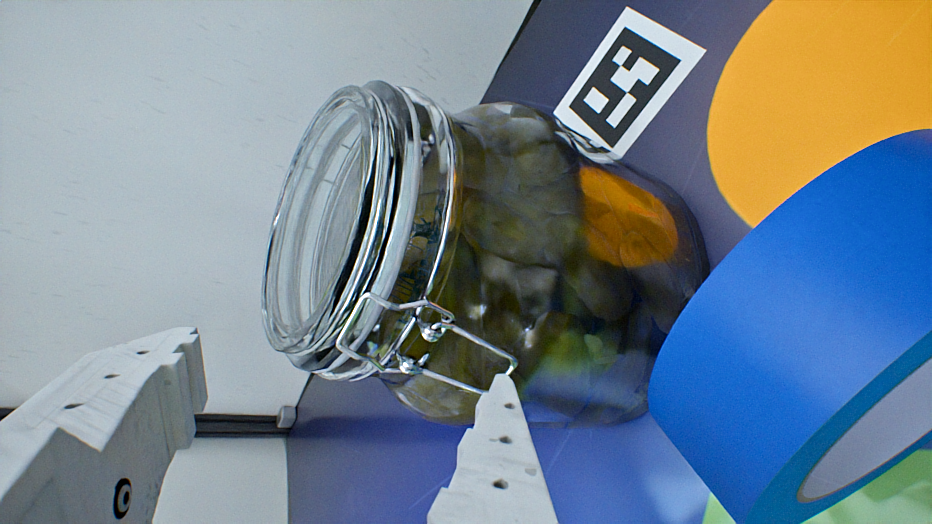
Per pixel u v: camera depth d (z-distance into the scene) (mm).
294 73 362
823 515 176
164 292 444
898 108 186
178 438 92
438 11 370
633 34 301
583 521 253
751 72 235
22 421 67
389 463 412
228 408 573
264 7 325
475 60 404
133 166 362
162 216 402
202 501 518
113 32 310
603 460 252
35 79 311
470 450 70
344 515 454
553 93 349
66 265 395
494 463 67
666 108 270
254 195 410
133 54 323
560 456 274
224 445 574
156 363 87
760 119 227
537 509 59
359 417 473
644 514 229
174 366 87
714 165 240
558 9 367
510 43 408
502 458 69
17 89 309
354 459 462
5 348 432
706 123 248
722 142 239
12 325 422
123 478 67
